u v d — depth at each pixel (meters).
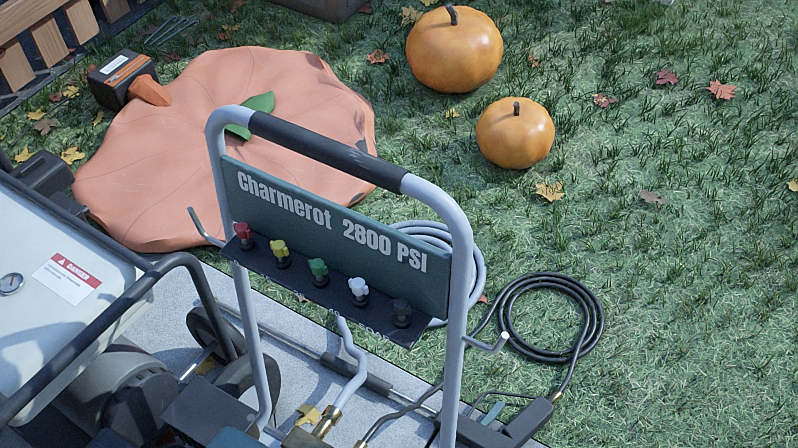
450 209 0.855
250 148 2.153
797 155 2.099
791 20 2.532
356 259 1.008
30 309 1.229
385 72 2.430
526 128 2.015
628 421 1.619
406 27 2.577
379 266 0.989
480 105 2.284
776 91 2.269
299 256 1.072
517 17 2.598
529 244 1.947
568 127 2.196
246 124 0.953
